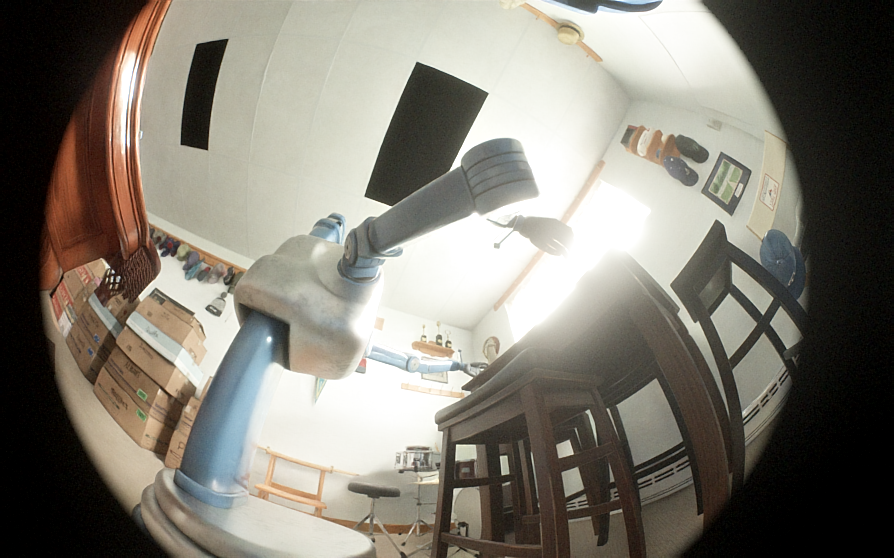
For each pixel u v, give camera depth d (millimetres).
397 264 2323
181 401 831
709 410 122
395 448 1529
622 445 597
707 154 525
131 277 312
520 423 610
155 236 1547
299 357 576
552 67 1144
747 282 307
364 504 1068
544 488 228
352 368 661
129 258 301
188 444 190
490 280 2429
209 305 1616
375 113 1466
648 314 338
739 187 330
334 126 1511
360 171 1751
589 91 1203
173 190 1653
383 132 1558
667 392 439
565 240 728
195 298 1588
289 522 243
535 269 2203
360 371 1938
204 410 261
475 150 307
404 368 1186
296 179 1767
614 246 461
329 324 547
